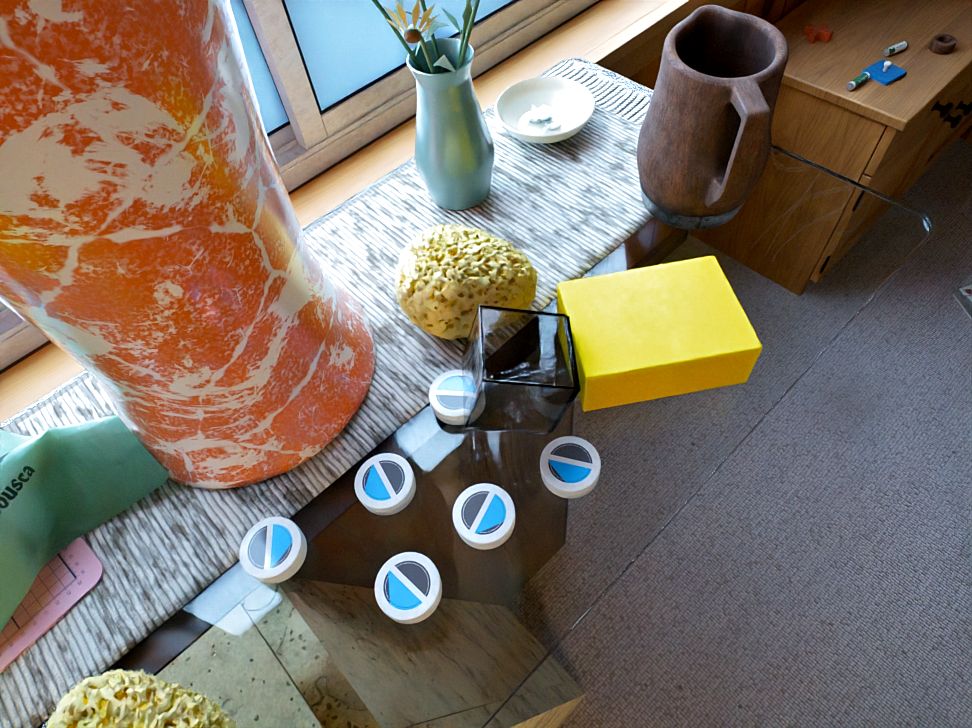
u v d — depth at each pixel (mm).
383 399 588
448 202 709
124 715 379
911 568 1176
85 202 315
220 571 508
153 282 376
